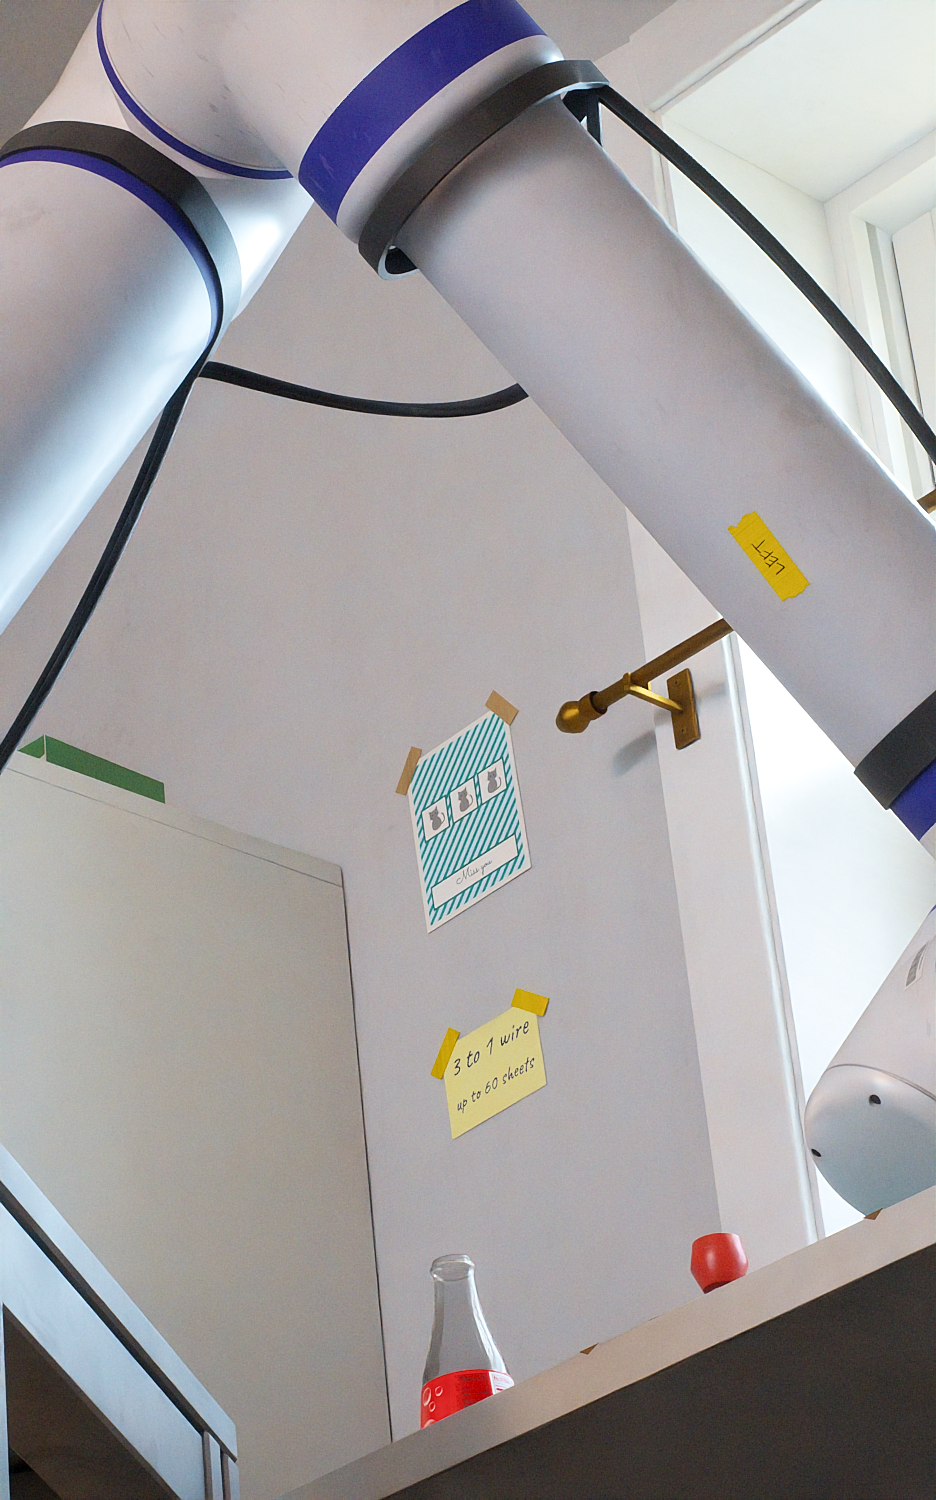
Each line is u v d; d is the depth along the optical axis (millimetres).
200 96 1892
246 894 3010
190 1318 2787
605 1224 2784
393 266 1920
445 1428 1918
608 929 2867
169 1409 1419
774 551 1809
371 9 1834
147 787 3130
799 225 3160
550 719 2977
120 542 1932
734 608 1833
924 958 1891
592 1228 2792
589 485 3021
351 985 3052
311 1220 2911
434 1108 2945
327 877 3081
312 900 3058
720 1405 1873
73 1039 2822
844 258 3166
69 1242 1329
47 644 3472
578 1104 2838
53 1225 1315
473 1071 2923
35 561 1824
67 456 1833
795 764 2842
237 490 3339
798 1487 1977
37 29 3474
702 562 1832
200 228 1916
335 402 1996
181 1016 2907
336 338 3301
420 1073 2967
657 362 1821
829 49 3040
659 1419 1881
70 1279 1334
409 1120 2961
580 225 1832
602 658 2955
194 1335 2783
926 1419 1914
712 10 3054
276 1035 2967
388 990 3019
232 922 2986
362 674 3151
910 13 3013
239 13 1851
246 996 2963
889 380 1863
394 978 3019
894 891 2860
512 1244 2845
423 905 3019
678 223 3038
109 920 2897
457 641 3079
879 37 3034
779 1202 2656
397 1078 2983
